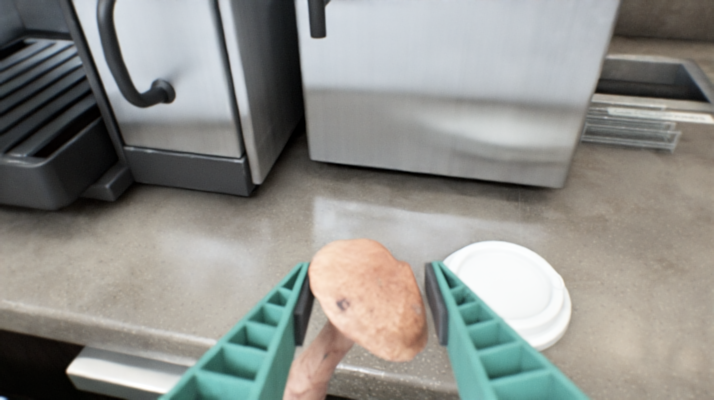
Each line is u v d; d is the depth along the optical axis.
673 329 0.323
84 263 0.378
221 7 0.328
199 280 0.363
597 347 0.313
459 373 0.098
